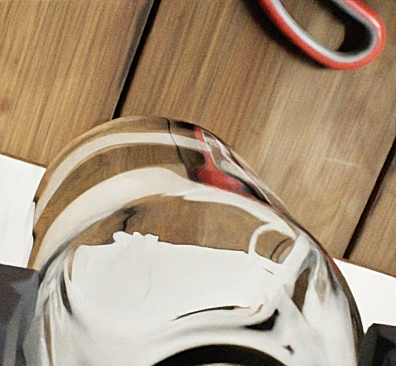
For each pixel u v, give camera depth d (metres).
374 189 0.507
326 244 0.508
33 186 0.474
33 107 0.468
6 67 0.461
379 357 0.100
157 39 0.465
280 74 0.477
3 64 0.461
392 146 0.502
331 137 0.490
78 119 0.473
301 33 0.459
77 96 0.469
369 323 0.518
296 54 0.475
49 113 0.470
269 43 0.472
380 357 0.100
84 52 0.463
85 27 0.460
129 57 0.466
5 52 0.459
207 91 0.476
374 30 0.463
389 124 0.491
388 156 0.503
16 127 0.471
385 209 0.505
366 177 0.499
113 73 0.468
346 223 0.505
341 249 0.509
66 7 0.456
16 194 0.474
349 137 0.491
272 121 0.484
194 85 0.474
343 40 0.475
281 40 0.472
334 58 0.464
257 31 0.469
